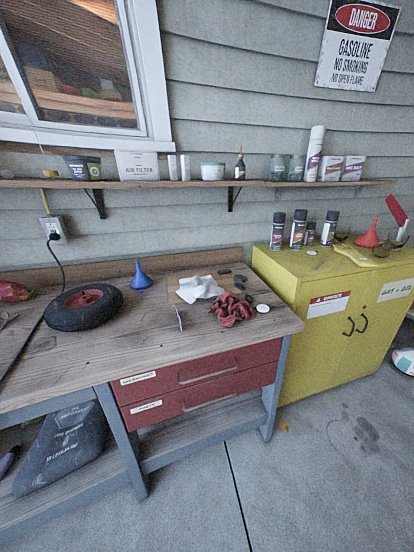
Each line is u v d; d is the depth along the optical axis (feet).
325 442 3.733
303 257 3.428
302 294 2.928
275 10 2.666
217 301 2.585
